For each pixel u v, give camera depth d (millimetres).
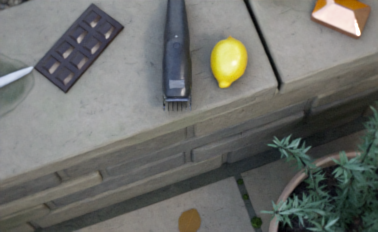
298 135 1629
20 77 1139
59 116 1121
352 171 1180
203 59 1142
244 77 1133
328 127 1659
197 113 1124
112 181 1459
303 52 1143
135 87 1132
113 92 1130
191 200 1647
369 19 1156
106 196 1545
